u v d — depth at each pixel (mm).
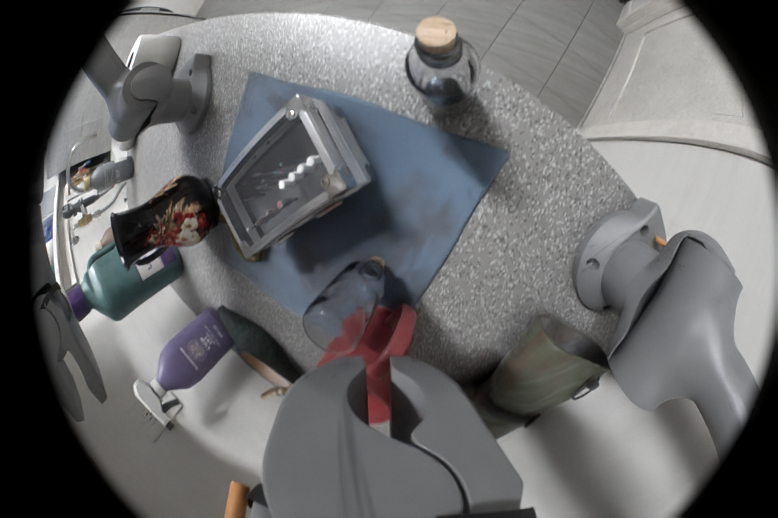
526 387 183
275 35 134
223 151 202
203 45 134
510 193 168
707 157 108
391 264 216
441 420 60
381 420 178
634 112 398
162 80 88
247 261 250
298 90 160
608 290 144
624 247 135
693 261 58
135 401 153
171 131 203
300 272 246
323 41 137
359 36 132
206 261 292
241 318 308
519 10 550
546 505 139
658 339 75
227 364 372
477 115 148
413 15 677
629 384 85
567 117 755
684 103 168
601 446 149
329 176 130
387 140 169
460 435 53
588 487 115
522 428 298
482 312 219
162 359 206
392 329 215
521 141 149
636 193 297
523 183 162
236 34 131
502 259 193
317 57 145
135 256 125
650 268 99
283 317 291
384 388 163
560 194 158
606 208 150
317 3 666
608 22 391
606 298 154
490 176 165
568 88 689
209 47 137
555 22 528
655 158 250
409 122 160
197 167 220
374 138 171
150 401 150
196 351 270
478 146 157
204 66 144
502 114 144
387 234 205
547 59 651
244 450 254
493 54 710
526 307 207
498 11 584
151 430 141
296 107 114
